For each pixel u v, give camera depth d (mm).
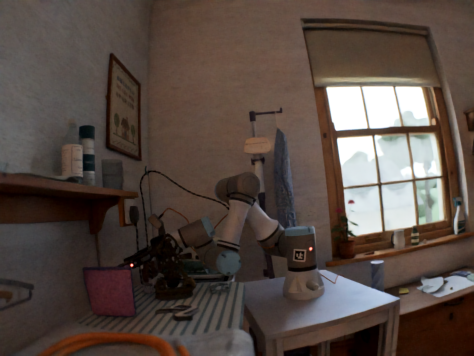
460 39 1746
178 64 1809
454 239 1589
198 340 460
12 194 577
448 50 1741
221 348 422
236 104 1765
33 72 684
